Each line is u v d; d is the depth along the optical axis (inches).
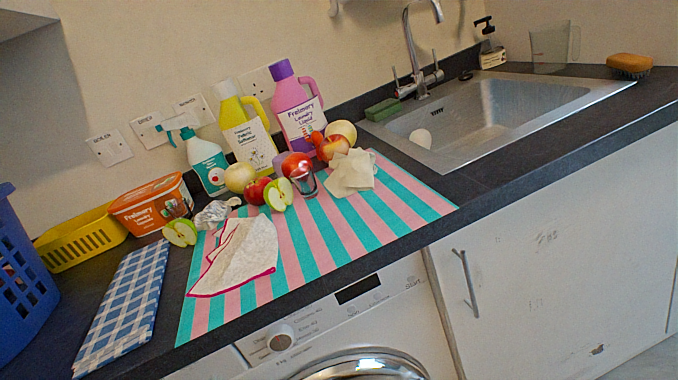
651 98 22.92
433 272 24.70
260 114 34.45
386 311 26.06
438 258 23.67
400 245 20.02
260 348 23.85
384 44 39.66
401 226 20.47
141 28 32.79
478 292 26.17
